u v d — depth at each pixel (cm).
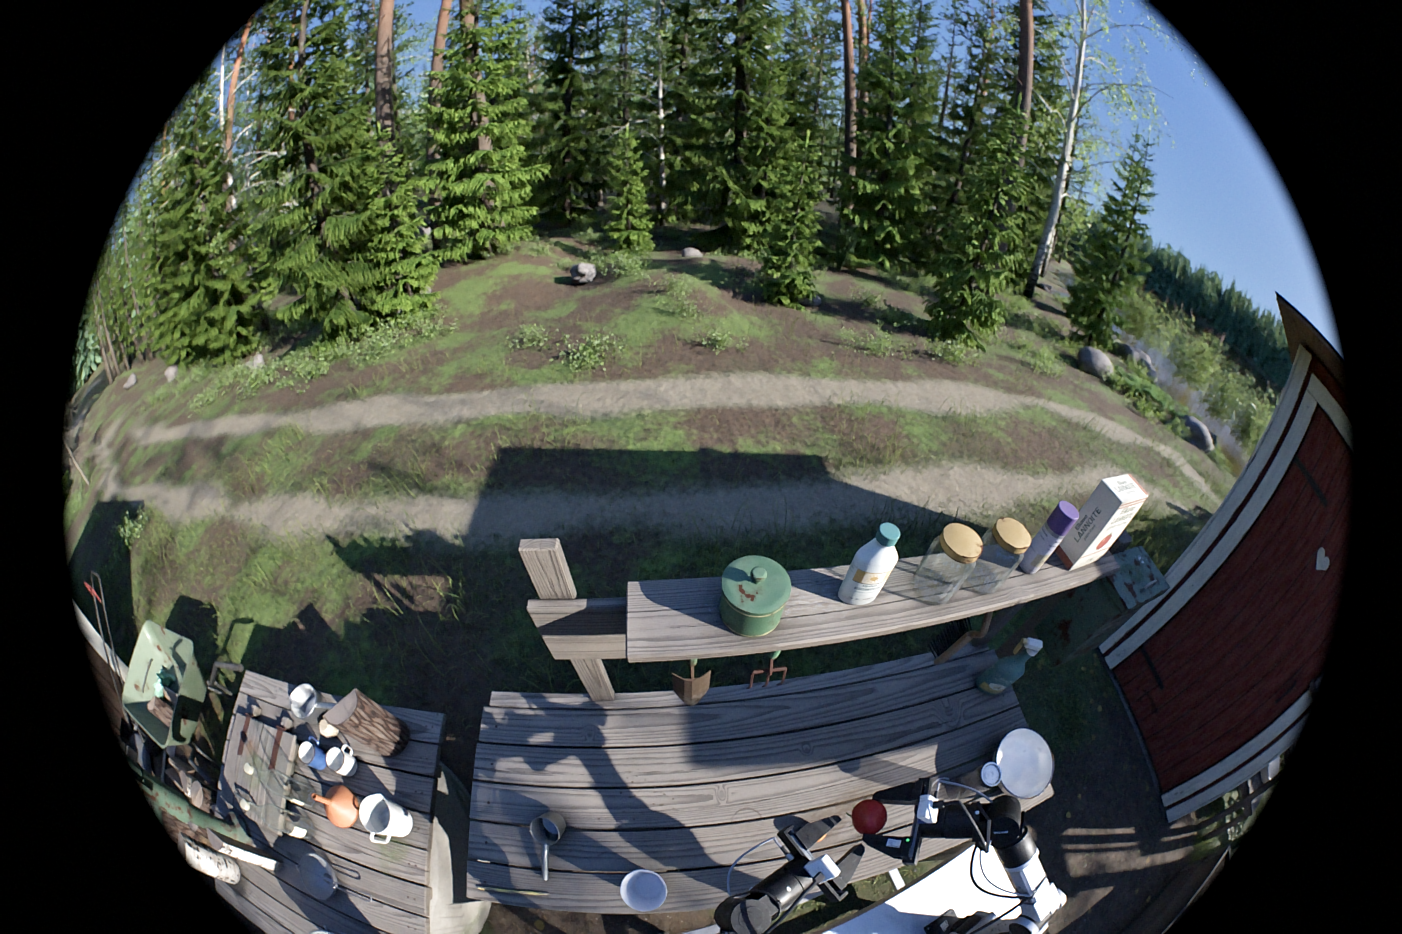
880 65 575.3
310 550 212.2
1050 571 65.9
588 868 66.8
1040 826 115.0
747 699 101.9
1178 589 128.2
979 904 54.8
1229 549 97.1
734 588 54.9
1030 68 391.1
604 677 88.9
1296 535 54.2
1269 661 57.6
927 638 197.7
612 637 72.0
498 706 94.7
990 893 35.0
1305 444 48.9
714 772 86.7
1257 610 73.9
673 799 81.2
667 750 90.4
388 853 71.1
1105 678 167.2
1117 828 98.1
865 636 58.9
